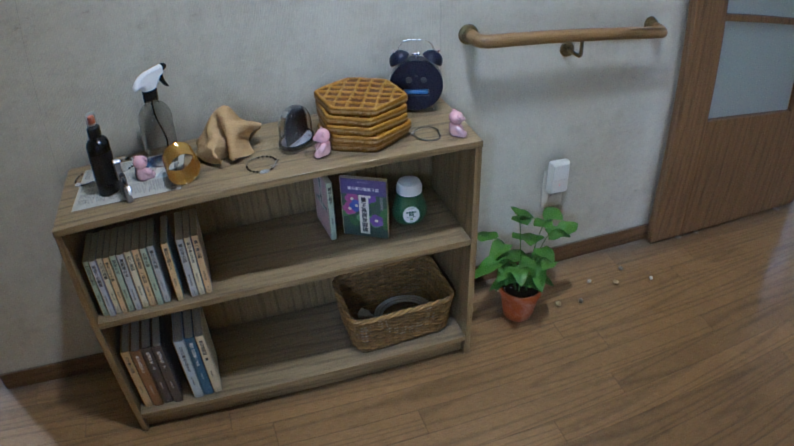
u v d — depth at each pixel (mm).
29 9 978
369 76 1350
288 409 1471
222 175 1146
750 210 2079
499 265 1548
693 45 1533
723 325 1652
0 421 1379
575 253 1915
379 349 1541
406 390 1518
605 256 1925
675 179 1823
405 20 1296
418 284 1736
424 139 1233
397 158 1191
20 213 1221
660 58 1581
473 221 1354
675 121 1693
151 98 1108
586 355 1591
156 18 1103
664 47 1562
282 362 1507
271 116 1327
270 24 1201
